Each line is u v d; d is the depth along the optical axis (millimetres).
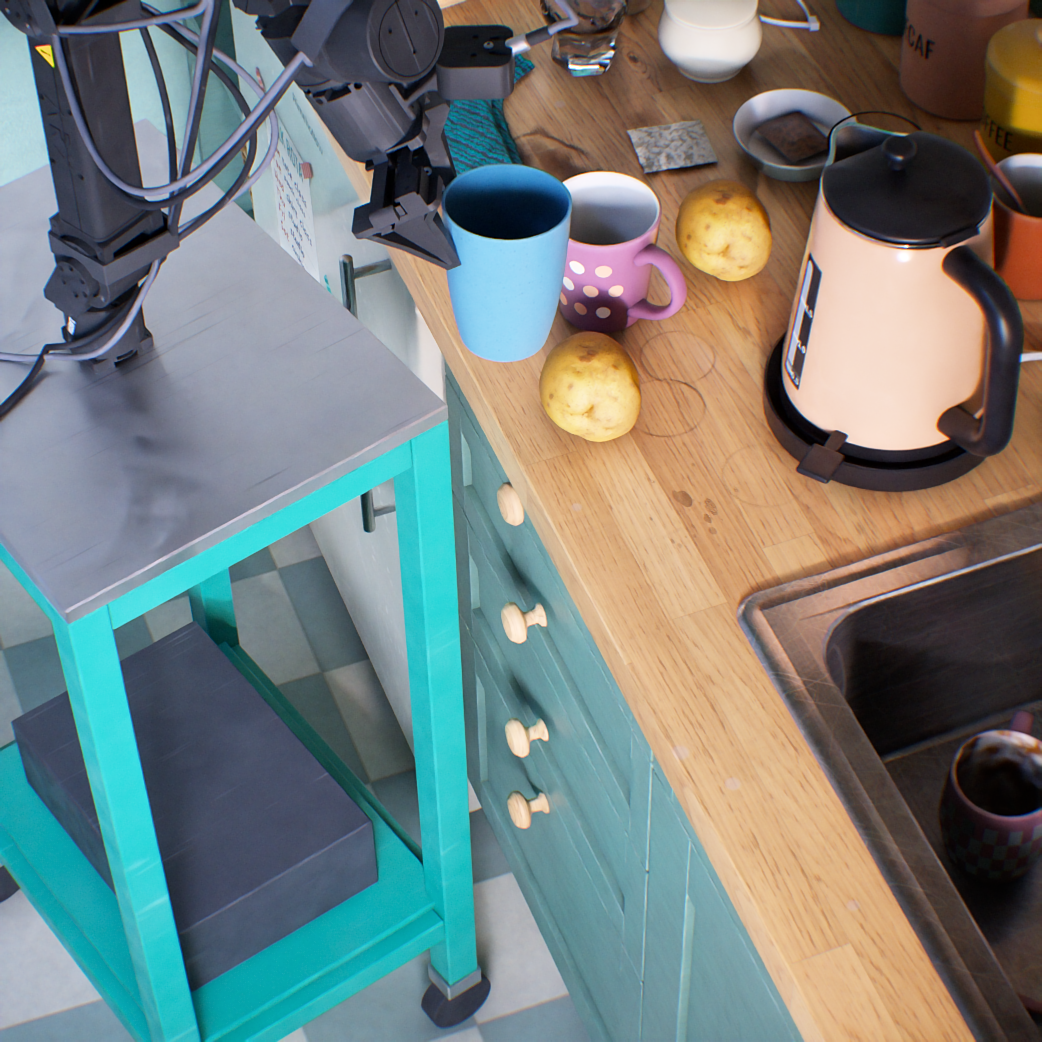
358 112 1648
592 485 1915
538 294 1735
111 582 1909
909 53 2167
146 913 2186
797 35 2264
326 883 2461
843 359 1844
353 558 2839
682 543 1873
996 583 1860
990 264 1819
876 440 1876
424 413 2010
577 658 2131
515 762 2474
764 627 1813
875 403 1854
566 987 2502
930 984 1613
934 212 1769
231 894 2393
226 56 1857
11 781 2617
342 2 1570
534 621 2165
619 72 2238
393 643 2752
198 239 2158
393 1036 2648
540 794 2357
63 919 2518
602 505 1901
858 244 1779
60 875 2537
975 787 1890
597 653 2033
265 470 1978
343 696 2952
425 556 2116
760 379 1980
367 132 1658
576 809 2271
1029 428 1933
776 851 1689
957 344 1828
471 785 2671
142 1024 2433
